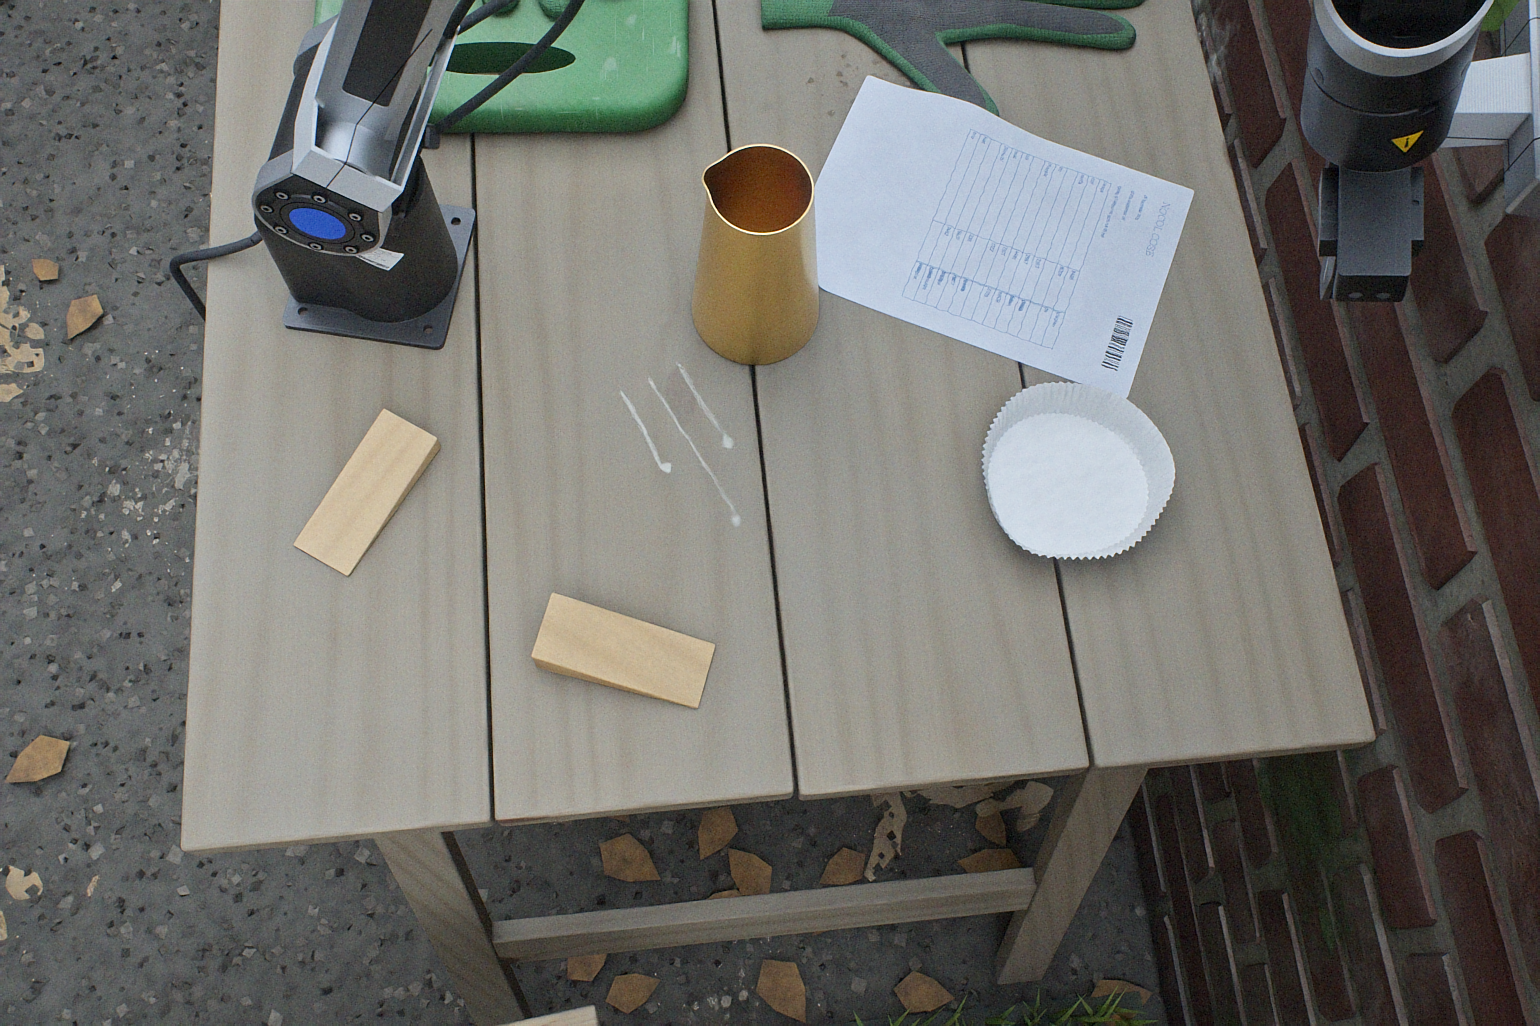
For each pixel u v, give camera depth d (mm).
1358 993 967
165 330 1616
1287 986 1087
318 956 1378
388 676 719
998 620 743
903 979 1389
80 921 1384
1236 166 1058
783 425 779
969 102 849
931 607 744
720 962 1394
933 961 1404
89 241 1653
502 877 1415
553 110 817
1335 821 980
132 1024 1351
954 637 739
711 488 763
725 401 782
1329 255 573
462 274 804
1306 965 1057
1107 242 829
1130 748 722
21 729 1446
